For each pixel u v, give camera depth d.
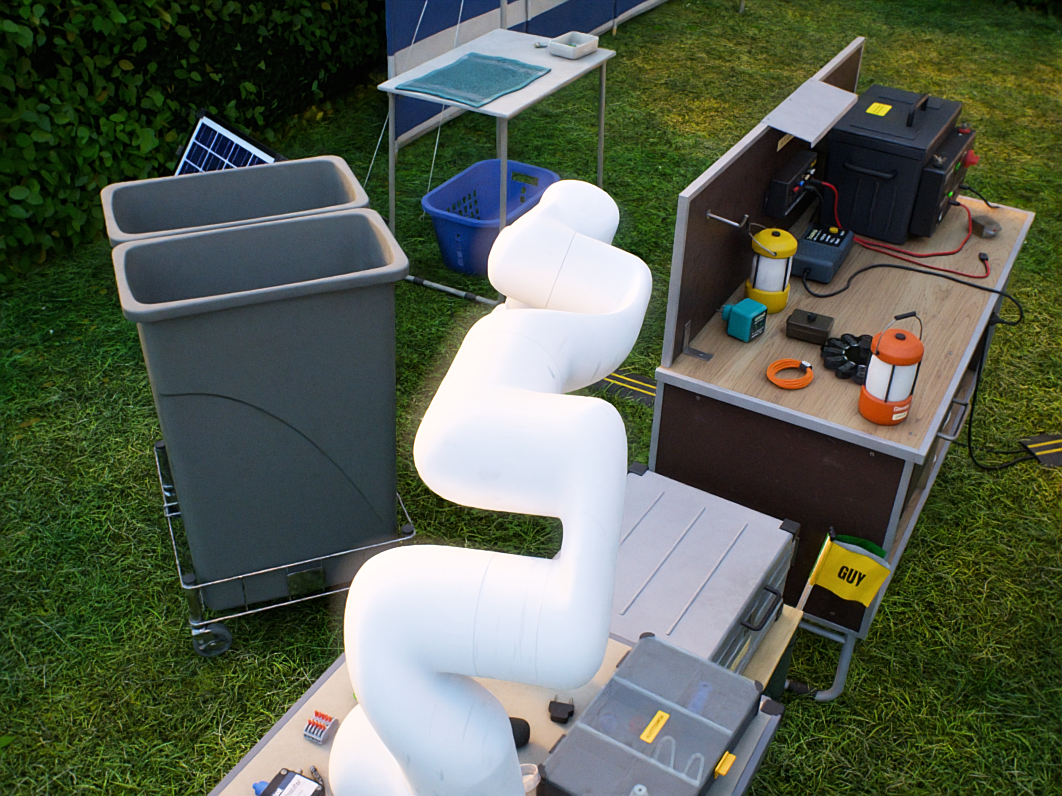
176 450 2.143
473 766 0.776
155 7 3.661
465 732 0.772
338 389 2.183
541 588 0.741
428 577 0.754
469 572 0.754
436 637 0.745
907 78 5.665
